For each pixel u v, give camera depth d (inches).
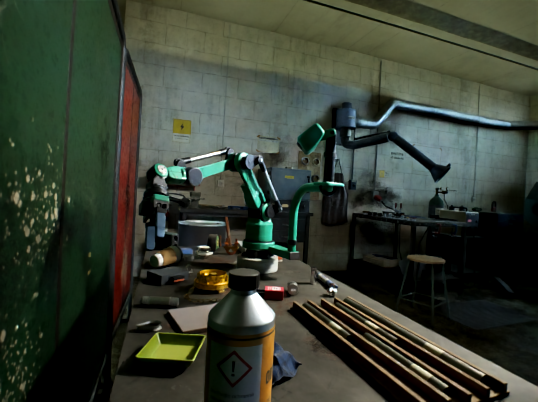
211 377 12.76
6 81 17.87
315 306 28.94
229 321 12.54
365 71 187.24
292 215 39.89
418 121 201.56
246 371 12.43
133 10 144.43
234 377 12.37
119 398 15.86
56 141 26.95
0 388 18.79
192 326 24.08
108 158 53.15
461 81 213.44
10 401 20.19
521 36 154.54
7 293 19.36
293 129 172.67
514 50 168.47
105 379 62.02
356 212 187.51
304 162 174.07
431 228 194.94
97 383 52.39
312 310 27.79
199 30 154.62
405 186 199.28
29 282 22.70
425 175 204.58
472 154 218.50
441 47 171.68
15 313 20.60
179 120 152.59
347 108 170.45
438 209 193.24
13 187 19.51
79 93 33.16
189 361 18.35
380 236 193.79
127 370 18.36
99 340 52.82
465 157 216.29
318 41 173.75
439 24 148.88
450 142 211.26
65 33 27.47
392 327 24.78
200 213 133.86
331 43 175.41
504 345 95.40
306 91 174.69
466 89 215.18
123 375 17.84
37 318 24.54
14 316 20.46
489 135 223.82
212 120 157.95
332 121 179.73
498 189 228.36
